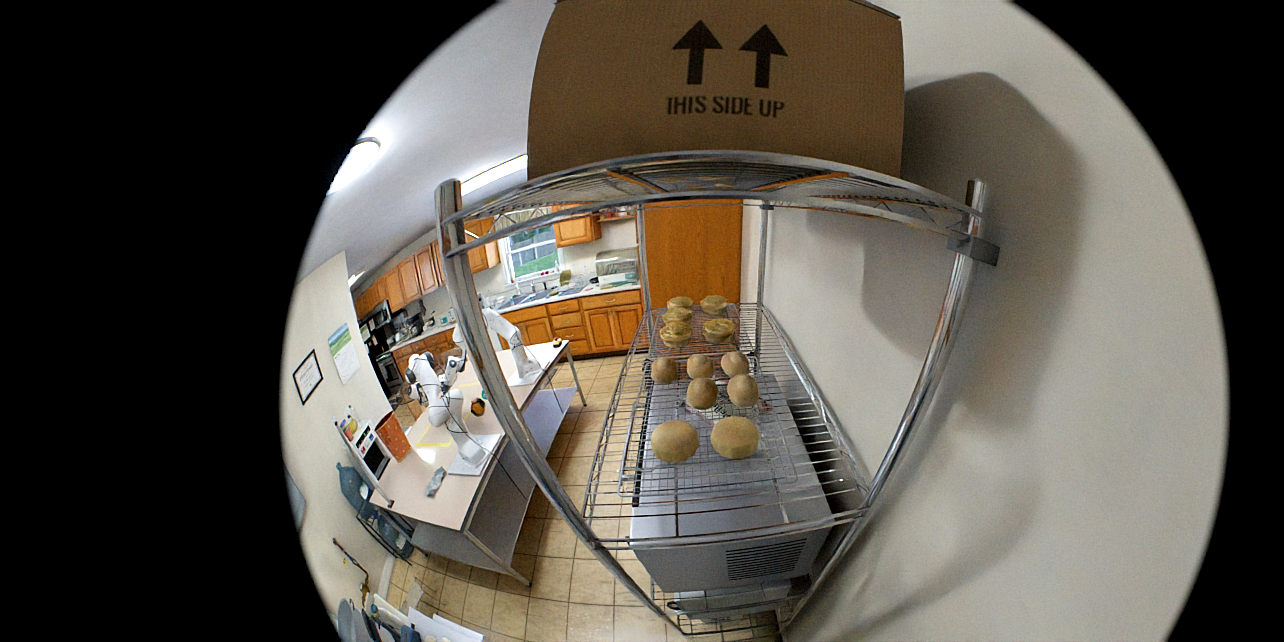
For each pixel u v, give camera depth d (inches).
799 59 4.33
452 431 38.22
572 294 110.56
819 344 25.77
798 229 27.12
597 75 3.57
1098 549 3.53
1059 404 5.82
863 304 17.72
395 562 32.19
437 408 34.01
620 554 61.45
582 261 122.76
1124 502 2.96
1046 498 6.14
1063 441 5.65
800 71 4.64
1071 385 5.30
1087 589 3.41
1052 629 4.15
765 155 5.13
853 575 20.86
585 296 113.49
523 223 4.74
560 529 63.78
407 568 34.04
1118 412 3.52
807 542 21.66
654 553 18.80
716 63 4.20
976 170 6.73
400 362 91.36
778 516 20.56
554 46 2.12
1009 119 3.91
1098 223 2.83
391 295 72.67
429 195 32.60
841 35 3.57
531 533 60.71
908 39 4.97
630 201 5.25
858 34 3.47
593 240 108.77
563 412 88.42
